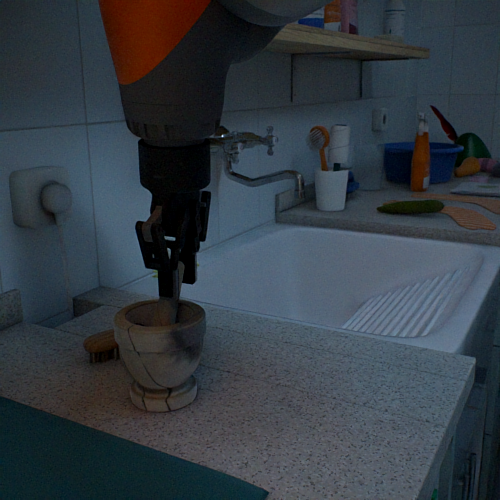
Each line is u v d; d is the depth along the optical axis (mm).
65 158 962
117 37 546
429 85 2818
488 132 2738
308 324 924
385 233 1504
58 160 949
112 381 714
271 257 1484
